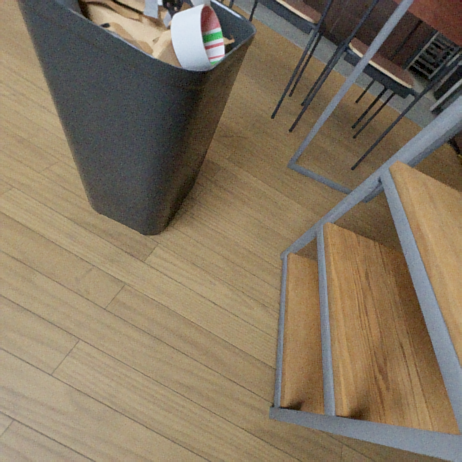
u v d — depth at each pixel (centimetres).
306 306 69.5
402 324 53.6
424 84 420.7
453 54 420.8
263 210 94.1
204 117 45.4
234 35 55.0
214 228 80.5
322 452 56.6
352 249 61.3
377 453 61.0
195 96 35.0
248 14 241.5
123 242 66.3
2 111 74.6
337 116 179.4
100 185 55.0
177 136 39.9
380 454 61.2
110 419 46.3
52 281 55.1
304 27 111.8
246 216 89.0
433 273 32.5
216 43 40.2
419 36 285.8
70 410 45.0
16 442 40.6
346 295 52.1
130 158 44.5
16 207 60.9
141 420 47.9
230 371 58.7
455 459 23.9
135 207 57.7
